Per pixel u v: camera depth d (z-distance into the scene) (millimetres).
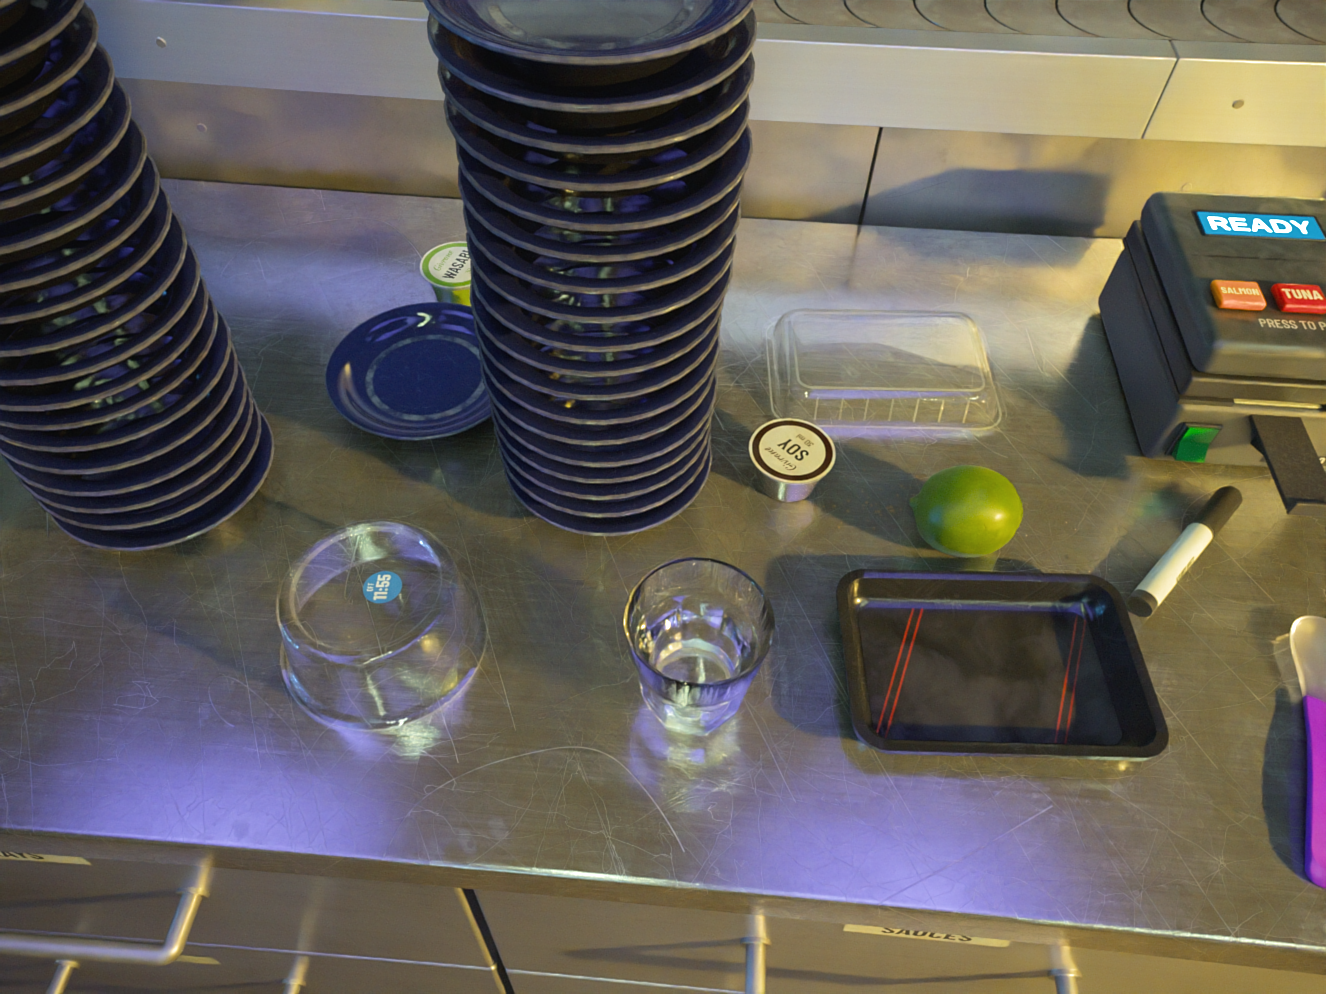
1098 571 680
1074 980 639
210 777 579
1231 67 791
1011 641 642
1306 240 720
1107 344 822
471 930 694
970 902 541
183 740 593
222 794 573
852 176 904
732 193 500
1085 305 853
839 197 922
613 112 424
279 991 906
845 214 936
